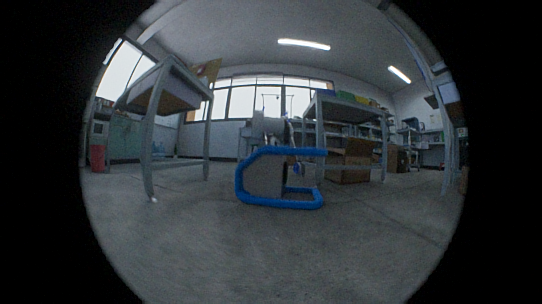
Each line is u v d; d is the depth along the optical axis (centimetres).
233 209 45.6
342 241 24.6
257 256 21.4
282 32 181.9
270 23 153.0
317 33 169.2
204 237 24.7
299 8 101.7
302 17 127.1
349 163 90.0
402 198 41.5
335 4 65.7
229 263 17.8
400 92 255.4
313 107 96.9
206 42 183.7
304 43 185.9
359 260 15.8
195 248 19.4
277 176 53.6
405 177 95.4
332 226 33.3
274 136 56.6
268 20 143.4
